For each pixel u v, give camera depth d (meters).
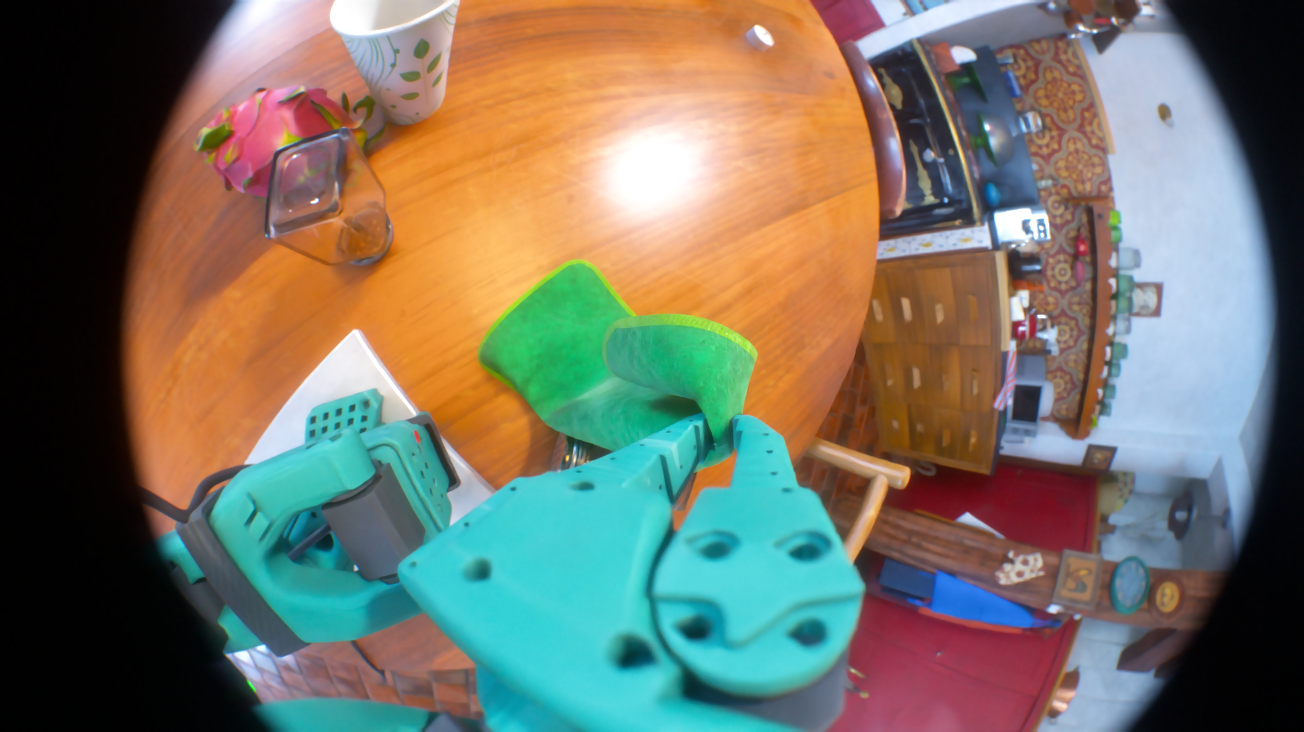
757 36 0.319
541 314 0.215
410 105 0.125
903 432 2.007
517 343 0.200
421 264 0.167
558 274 0.222
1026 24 0.483
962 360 1.460
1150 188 0.448
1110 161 0.609
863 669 1.229
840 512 1.844
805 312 0.387
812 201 0.396
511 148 0.194
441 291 0.177
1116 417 0.987
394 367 0.158
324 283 0.123
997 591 0.925
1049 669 0.486
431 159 0.160
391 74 0.089
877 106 0.568
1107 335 0.884
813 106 0.407
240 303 0.075
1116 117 0.449
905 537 1.465
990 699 0.599
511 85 0.184
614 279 0.250
